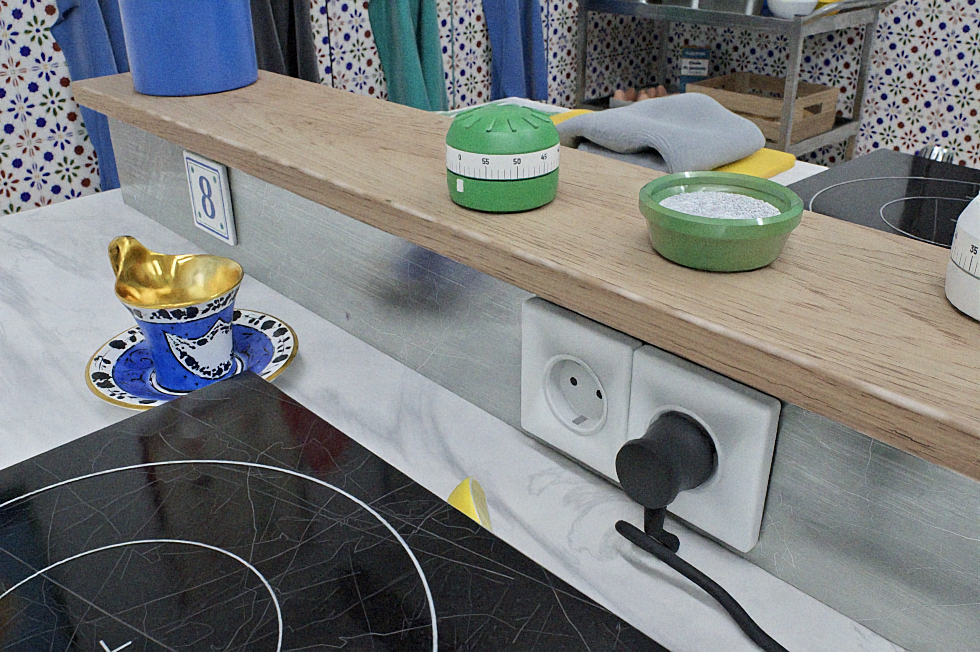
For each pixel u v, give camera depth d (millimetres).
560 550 444
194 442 418
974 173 785
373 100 760
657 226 419
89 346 647
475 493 458
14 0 1707
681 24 3034
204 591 329
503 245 456
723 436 403
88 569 340
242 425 431
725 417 399
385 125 681
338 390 587
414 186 543
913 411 314
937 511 347
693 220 402
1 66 1732
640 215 491
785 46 2776
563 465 509
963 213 375
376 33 2323
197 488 386
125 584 332
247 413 441
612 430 458
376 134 657
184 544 353
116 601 324
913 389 321
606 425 461
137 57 784
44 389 592
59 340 656
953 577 350
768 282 409
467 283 530
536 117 492
